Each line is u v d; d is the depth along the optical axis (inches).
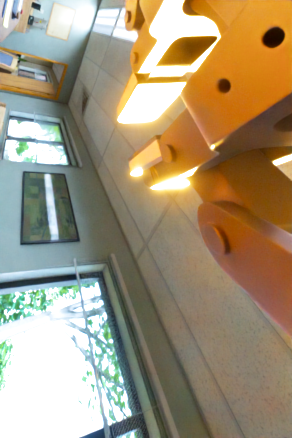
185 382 51.11
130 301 61.83
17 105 171.28
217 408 44.61
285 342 37.42
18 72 280.34
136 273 72.34
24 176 98.41
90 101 152.35
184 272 57.88
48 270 65.59
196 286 54.05
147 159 2.72
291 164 41.69
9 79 208.51
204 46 2.49
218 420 44.02
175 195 65.83
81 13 178.37
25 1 146.68
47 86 225.14
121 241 82.31
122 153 99.02
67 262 68.88
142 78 3.02
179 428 44.41
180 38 2.76
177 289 58.77
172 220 65.09
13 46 175.10
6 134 135.27
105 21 157.14
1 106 50.44
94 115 140.01
